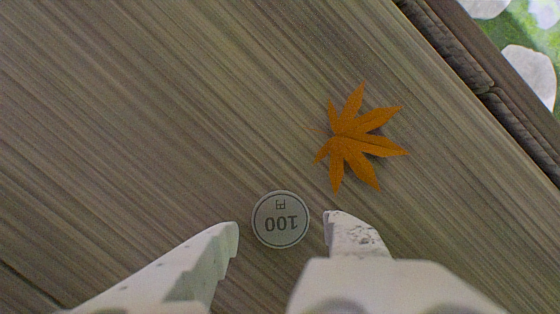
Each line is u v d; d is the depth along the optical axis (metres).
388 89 0.111
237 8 0.102
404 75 0.111
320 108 0.108
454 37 0.112
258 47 0.104
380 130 0.112
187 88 0.102
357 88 0.107
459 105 0.115
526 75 1.039
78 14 0.096
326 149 0.106
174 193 0.104
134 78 0.100
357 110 0.106
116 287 0.060
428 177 0.116
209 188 0.106
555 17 1.037
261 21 0.103
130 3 0.098
